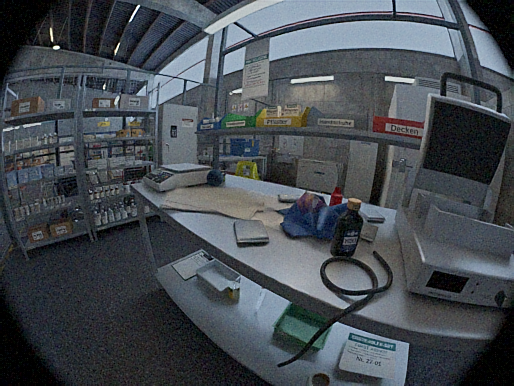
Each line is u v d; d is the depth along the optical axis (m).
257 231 0.442
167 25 5.611
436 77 2.102
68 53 4.526
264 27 4.614
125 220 1.862
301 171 4.127
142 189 0.817
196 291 0.976
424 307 0.175
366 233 0.435
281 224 0.483
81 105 1.122
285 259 0.361
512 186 0.611
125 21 4.447
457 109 0.234
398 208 0.517
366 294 0.228
